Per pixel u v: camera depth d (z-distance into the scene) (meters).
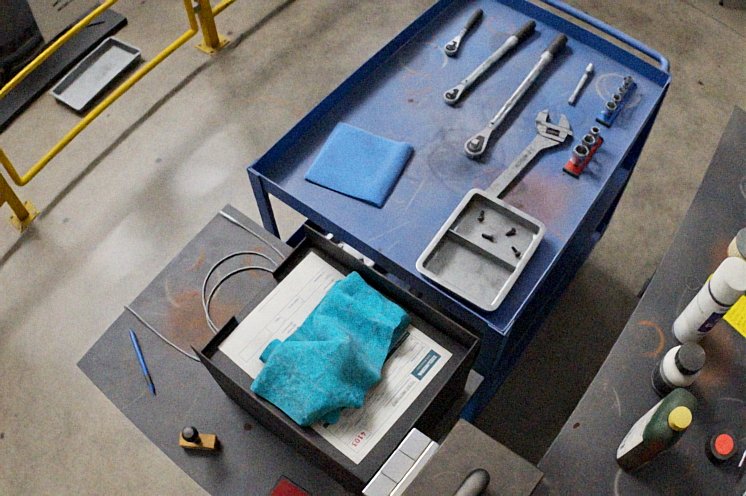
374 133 1.408
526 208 1.307
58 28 2.008
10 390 1.975
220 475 1.054
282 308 1.016
